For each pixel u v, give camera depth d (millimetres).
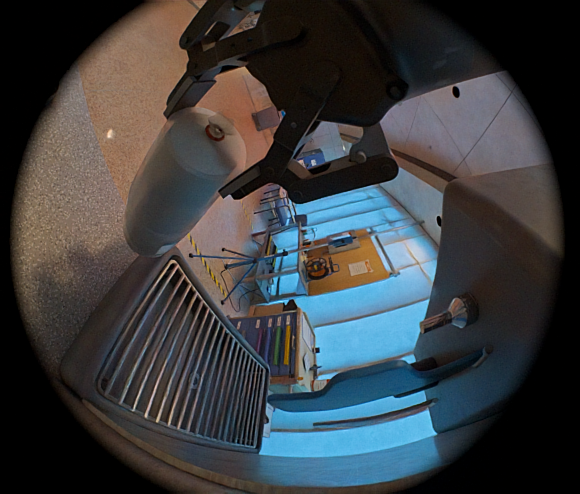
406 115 3012
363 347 1754
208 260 2044
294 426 1261
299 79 71
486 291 123
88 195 215
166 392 172
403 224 3182
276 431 1245
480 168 1615
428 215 2597
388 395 127
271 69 71
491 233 111
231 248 2613
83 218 204
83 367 92
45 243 134
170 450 61
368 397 125
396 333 1733
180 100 92
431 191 2317
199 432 224
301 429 1220
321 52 60
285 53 64
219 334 376
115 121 989
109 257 246
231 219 2798
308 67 66
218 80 3147
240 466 73
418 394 1132
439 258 222
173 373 197
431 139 2534
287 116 79
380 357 1591
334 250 2987
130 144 1167
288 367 1246
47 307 120
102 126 873
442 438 96
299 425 1260
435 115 2134
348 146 7222
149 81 1316
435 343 244
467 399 126
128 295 176
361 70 60
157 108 1479
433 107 2085
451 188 168
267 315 1726
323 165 113
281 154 97
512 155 1022
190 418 184
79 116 177
